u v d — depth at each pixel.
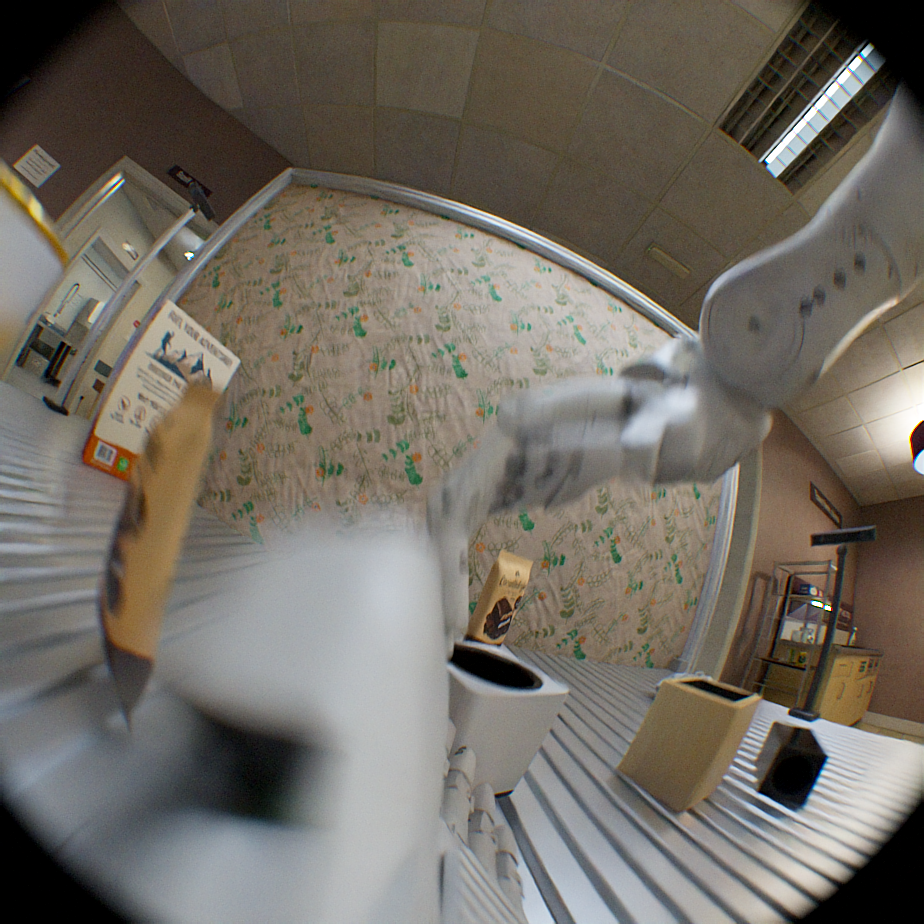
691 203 1.135
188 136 1.000
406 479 0.632
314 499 0.591
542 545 0.651
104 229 1.494
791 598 1.563
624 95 0.762
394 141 1.421
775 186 0.727
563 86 0.838
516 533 0.647
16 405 0.186
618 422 0.129
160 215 1.862
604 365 0.783
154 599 0.083
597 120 0.956
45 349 2.412
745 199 0.908
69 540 0.133
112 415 0.310
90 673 0.067
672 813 0.100
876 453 1.474
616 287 0.829
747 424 0.150
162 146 0.897
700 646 0.623
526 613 0.613
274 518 0.567
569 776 0.161
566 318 0.795
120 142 0.643
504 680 0.187
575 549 0.661
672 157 0.954
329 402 0.637
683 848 0.062
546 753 0.198
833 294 0.082
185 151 1.041
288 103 1.126
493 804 0.079
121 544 0.083
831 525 1.930
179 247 2.410
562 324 0.787
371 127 1.327
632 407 0.129
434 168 1.584
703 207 1.112
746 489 1.834
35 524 0.104
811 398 1.694
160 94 0.645
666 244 1.475
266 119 1.236
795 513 1.812
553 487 0.156
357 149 1.512
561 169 1.331
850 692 0.857
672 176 1.058
